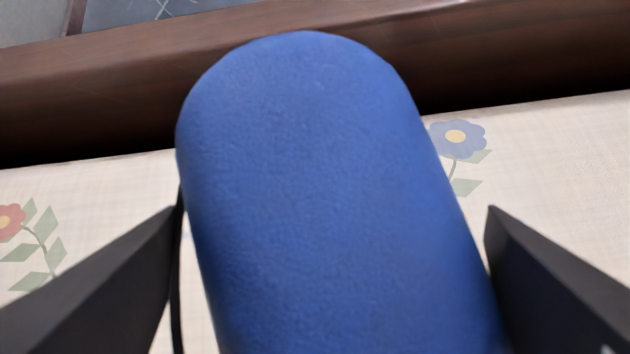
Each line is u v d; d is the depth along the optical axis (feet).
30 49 1.226
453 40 1.218
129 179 1.135
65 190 1.124
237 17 1.201
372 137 0.378
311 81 0.385
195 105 0.388
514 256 0.351
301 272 0.348
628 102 1.200
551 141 1.128
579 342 0.285
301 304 0.344
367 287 0.348
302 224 0.356
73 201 1.100
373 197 0.365
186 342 0.918
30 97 1.205
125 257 0.330
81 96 1.220
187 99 0.401
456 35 1.207
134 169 1.159
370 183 0.367
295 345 0.339
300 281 0.347
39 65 1.189
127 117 1.290
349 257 0.352
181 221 0.407
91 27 2.477
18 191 1.132
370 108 0.385
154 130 1.337
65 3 3.737
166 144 1.384
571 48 1.281
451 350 0.345
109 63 1.167
